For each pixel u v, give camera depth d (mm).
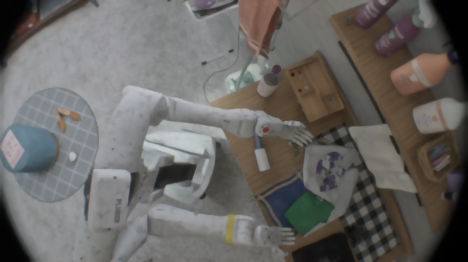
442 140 542
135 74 2014
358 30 591
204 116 792
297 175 1011
